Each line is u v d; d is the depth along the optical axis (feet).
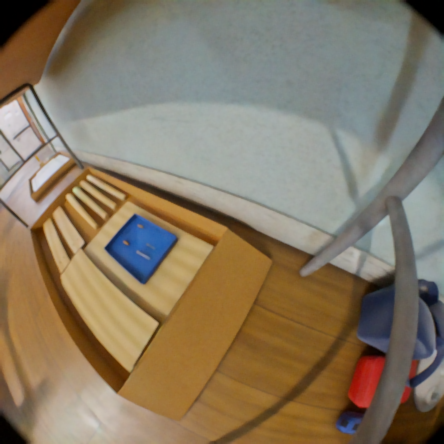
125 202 1.852
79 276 1.141
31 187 2.560
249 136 0.854
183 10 0.291
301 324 1.062
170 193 1.868
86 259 1.245
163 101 0.871
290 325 1.067
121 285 1.175
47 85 0.988
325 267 1.316
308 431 0.513
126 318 0.972
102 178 2.153
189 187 1.561
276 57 0.424
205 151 1.117
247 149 0.937
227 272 1.182
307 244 1.316
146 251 1.353
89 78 0.808
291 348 0.963
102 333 0.882
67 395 0.536
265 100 0.630
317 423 0.545
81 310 0.963
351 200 0.800
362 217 0.538
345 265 1.231
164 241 1.408
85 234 1.589
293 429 0.551
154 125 1.106
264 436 0.543
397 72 0.194
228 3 0.239
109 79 0.794
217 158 1.121
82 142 2.109
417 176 0.256
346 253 1.117
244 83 0.596
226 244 1.259
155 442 0.470
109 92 0.926
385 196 0.398
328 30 0.221
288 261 1.373
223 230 1.380
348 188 0.758
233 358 0.951
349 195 0.786
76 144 2.361
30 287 1.127
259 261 1.307
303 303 1.156
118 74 0.737
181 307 0.983
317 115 0.564
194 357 0.878
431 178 0.368
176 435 0.544
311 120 0.600
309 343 0.967
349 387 0.680
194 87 0.712
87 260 1.240
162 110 0.944
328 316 1.069
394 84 0.241
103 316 0.961
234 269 1.209
